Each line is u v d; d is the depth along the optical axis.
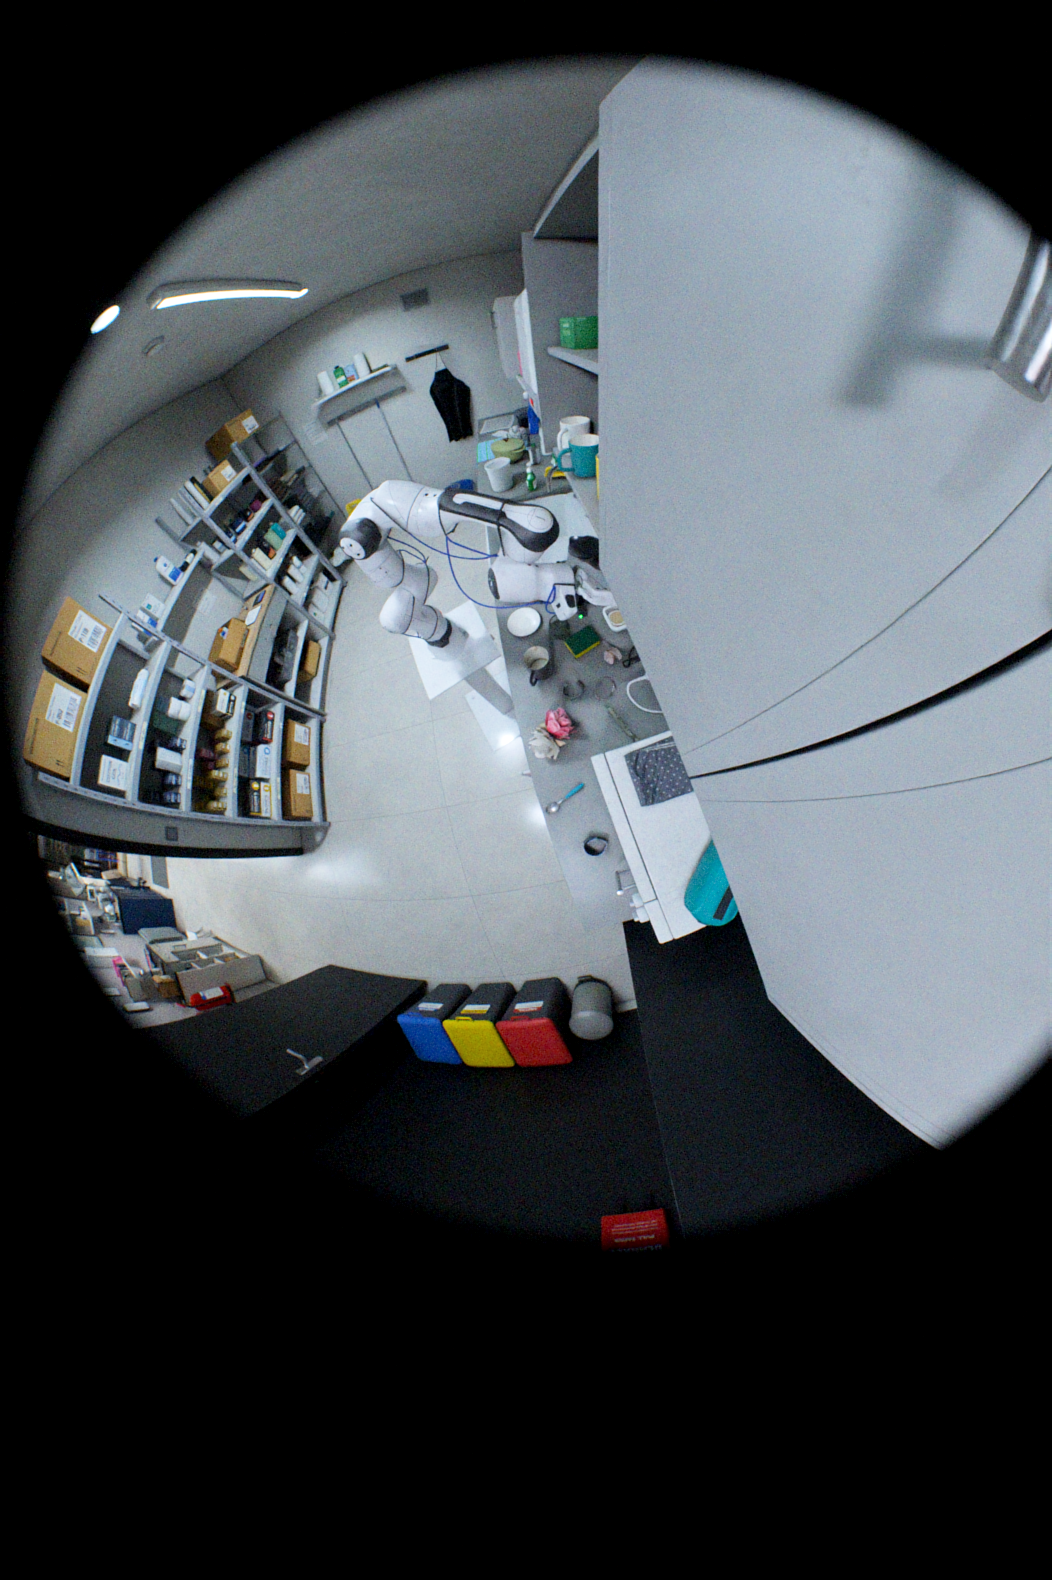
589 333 0.363
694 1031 0.193
